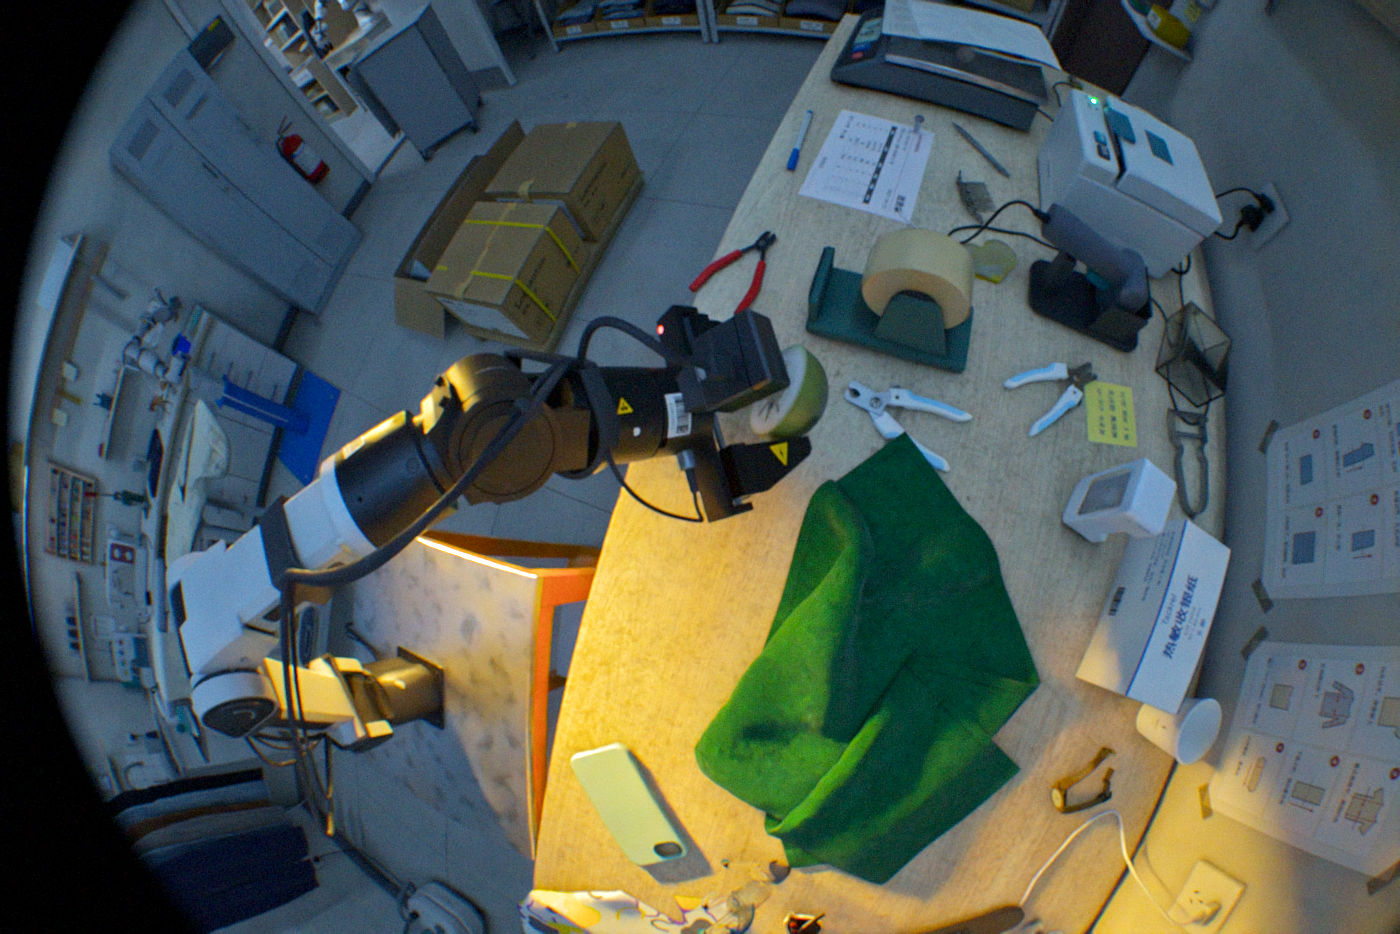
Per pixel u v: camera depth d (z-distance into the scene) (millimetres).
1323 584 235
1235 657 329
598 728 372
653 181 1688
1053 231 386
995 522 428
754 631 403
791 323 488
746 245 518
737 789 336
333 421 1419
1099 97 643
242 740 598
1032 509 430
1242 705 284
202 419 515
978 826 335
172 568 67
